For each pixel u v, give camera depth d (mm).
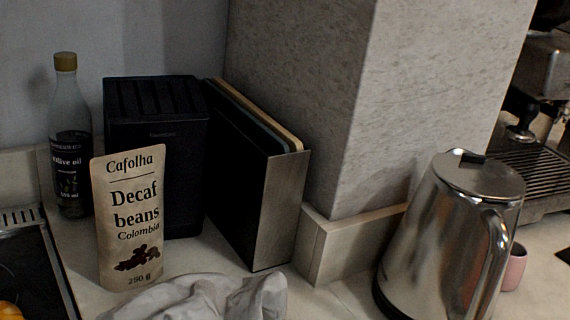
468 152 685
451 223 598
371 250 760
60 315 649
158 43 831
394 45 601
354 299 724
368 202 730
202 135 717
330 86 656
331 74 650
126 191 625
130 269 678
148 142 696
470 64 688
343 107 641
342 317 691
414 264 643
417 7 588
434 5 600
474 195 576
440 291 628
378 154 688
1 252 738
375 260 780
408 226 656
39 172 821
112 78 747
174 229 787
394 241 689
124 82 740
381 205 750
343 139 653
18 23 710
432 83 669
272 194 685
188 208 775
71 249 754
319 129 694
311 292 729
